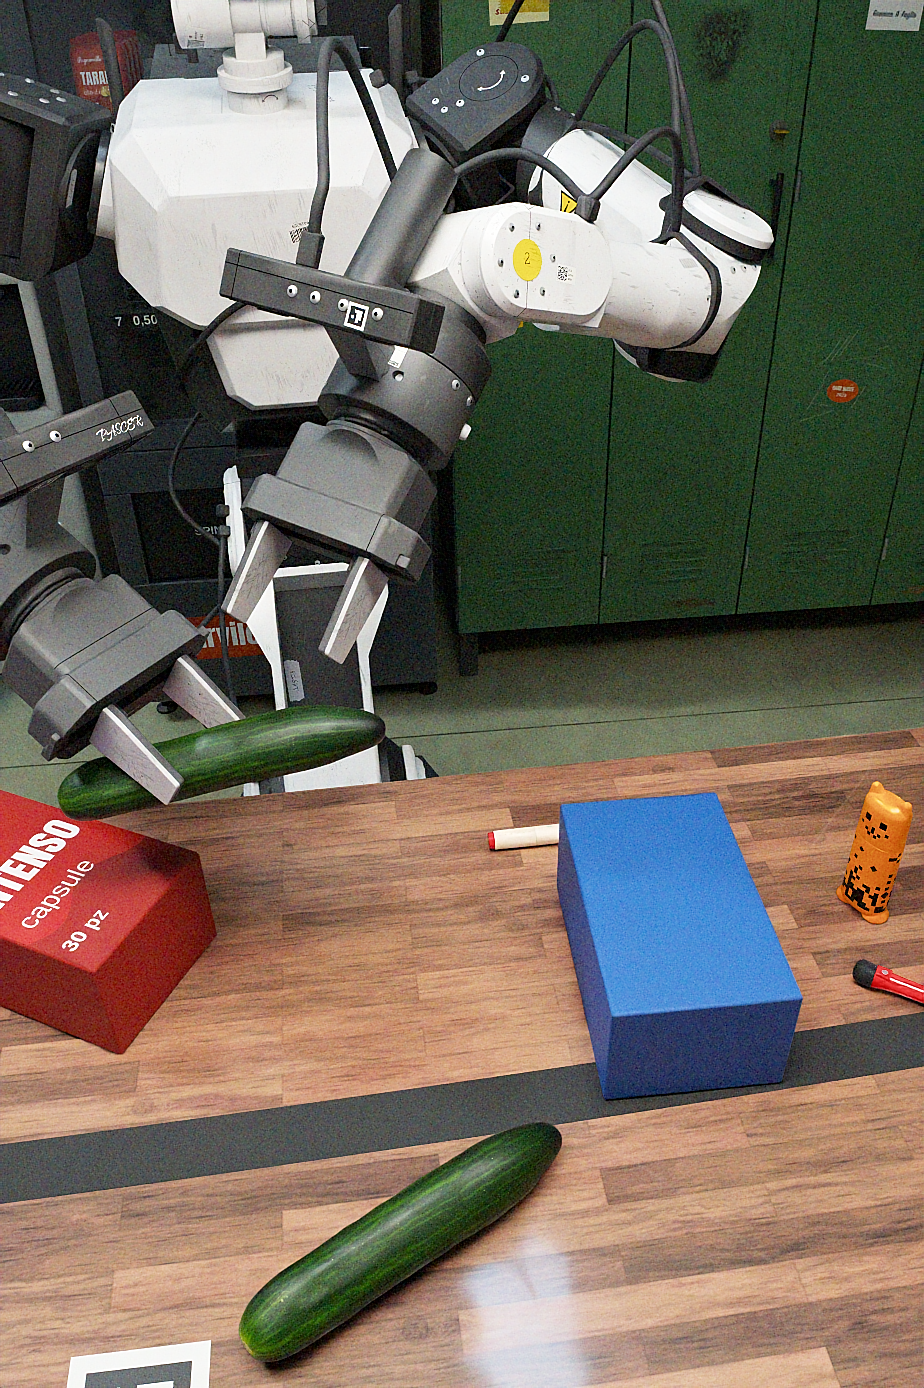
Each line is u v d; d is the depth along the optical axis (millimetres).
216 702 654
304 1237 585
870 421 2111
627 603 2299
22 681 617
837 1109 641
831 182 1846
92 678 602
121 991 667
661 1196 599
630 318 751
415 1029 695
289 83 906
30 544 613
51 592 624
